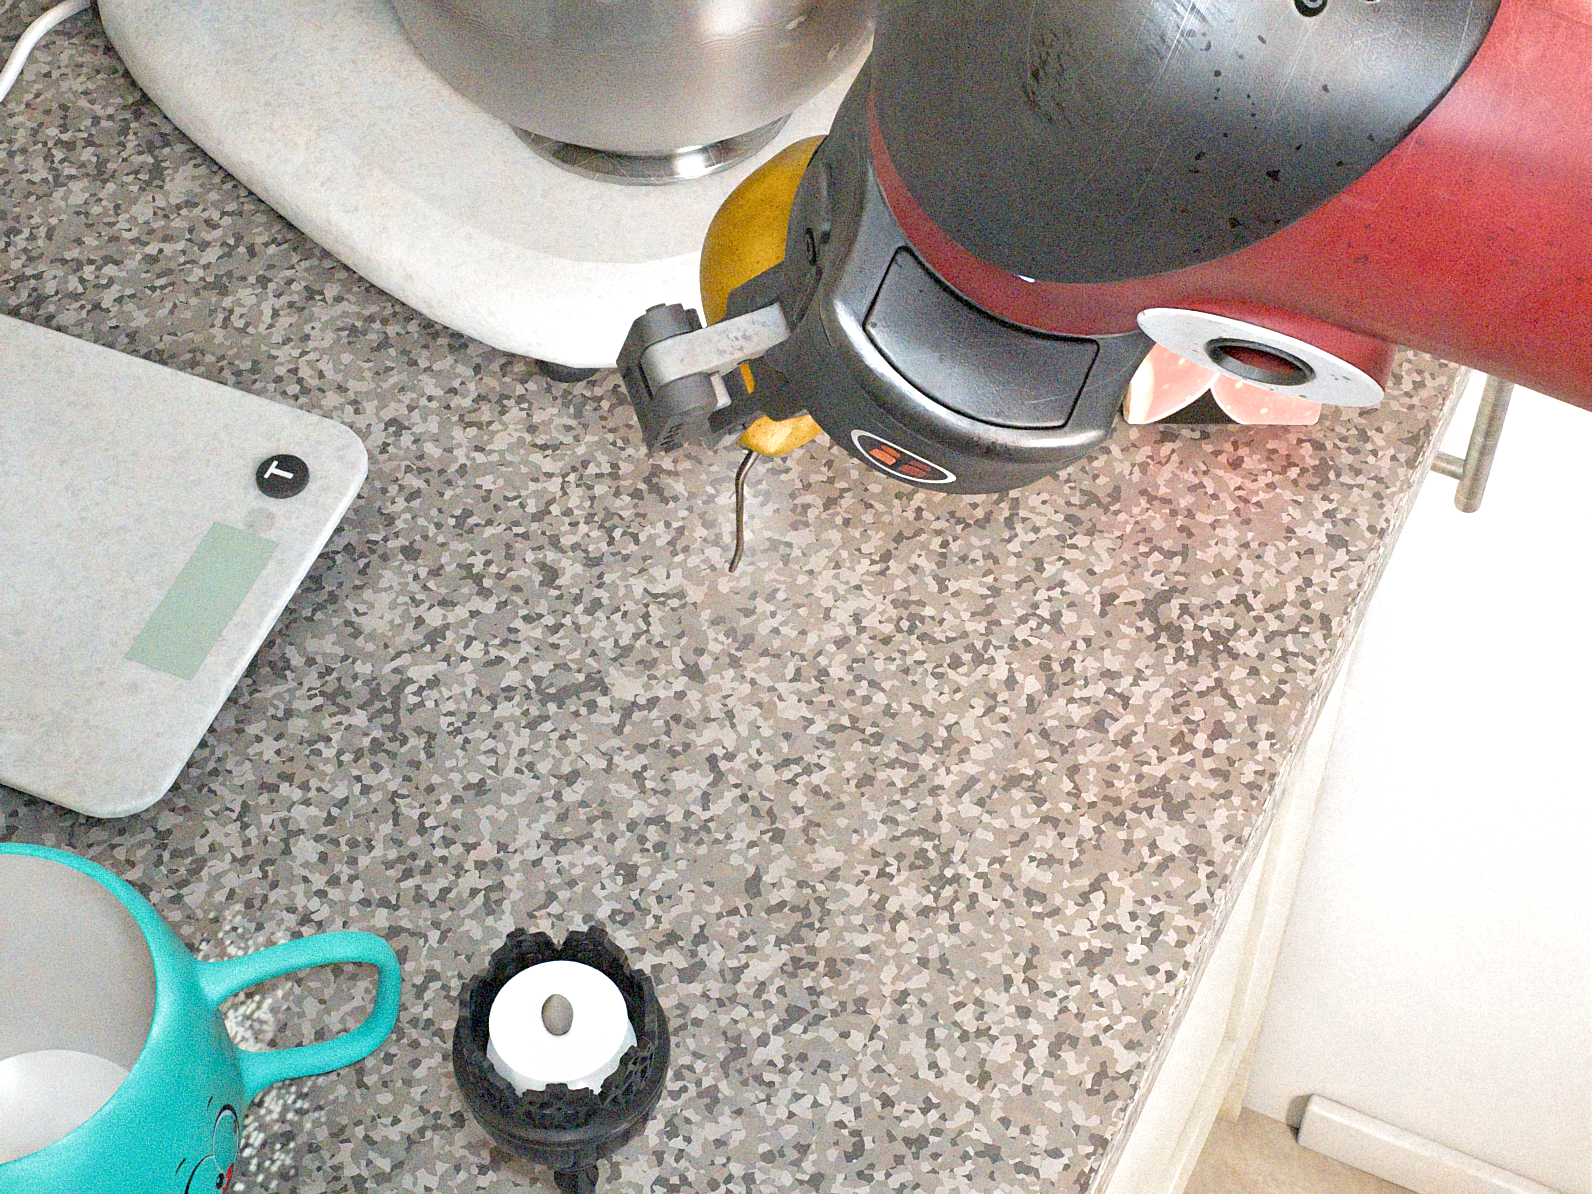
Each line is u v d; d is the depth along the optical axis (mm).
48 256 1112
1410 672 1536
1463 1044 1761
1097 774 974
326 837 960
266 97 1111
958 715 988
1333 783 1632
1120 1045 915
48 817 964
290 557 1004
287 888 948
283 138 1102
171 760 955
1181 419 1060
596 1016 765
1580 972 1660
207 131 1117
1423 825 1624
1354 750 1603
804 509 1040
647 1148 894
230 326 1091
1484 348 518
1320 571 1024
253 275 1106
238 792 970
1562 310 505
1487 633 1488
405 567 1025
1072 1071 910
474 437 1059
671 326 699
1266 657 1002
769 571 1024
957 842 959
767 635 1008
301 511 1016
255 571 1000
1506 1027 1729
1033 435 588
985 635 1008
